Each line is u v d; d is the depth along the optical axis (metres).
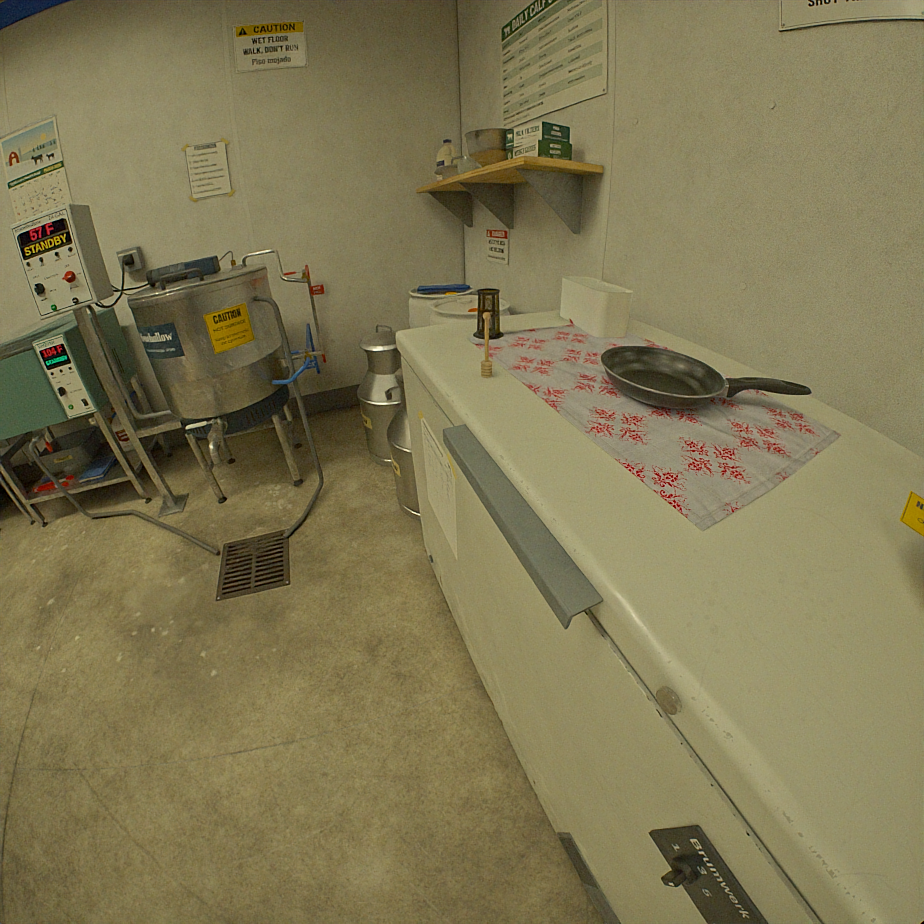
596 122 0.914
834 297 0.501
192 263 1.248
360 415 2.242
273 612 1.094
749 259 0.650
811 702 0.155
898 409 0.427
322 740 0.759
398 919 0.411
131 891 0.330
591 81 0.857
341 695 0.871
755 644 0.200
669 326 0.920
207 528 1.417
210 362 1.174
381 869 0.504
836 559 0.245
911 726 0.112
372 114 1.538
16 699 0.630
